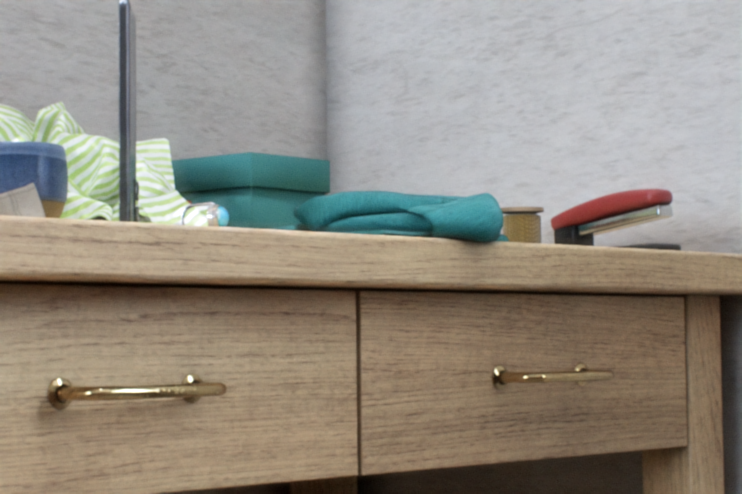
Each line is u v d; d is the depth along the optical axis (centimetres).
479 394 142.1
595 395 153.4
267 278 119.4
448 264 132.9
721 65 173.0
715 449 166.3
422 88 200.0
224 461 122.0
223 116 198.4
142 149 167.2
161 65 192.2
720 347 167.9
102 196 154.3
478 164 193.9
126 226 110.8
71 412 112.8
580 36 184.9
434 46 198.9
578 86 184.9
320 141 209.4
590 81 183.8
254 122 201.8
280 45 205.3
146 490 116.9
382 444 133.6
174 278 113.5
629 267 149.8
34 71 179.9
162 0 192.7
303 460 127.5
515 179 190.3
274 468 125.4
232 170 175.8
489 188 192.8
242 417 123.4
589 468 182.4
